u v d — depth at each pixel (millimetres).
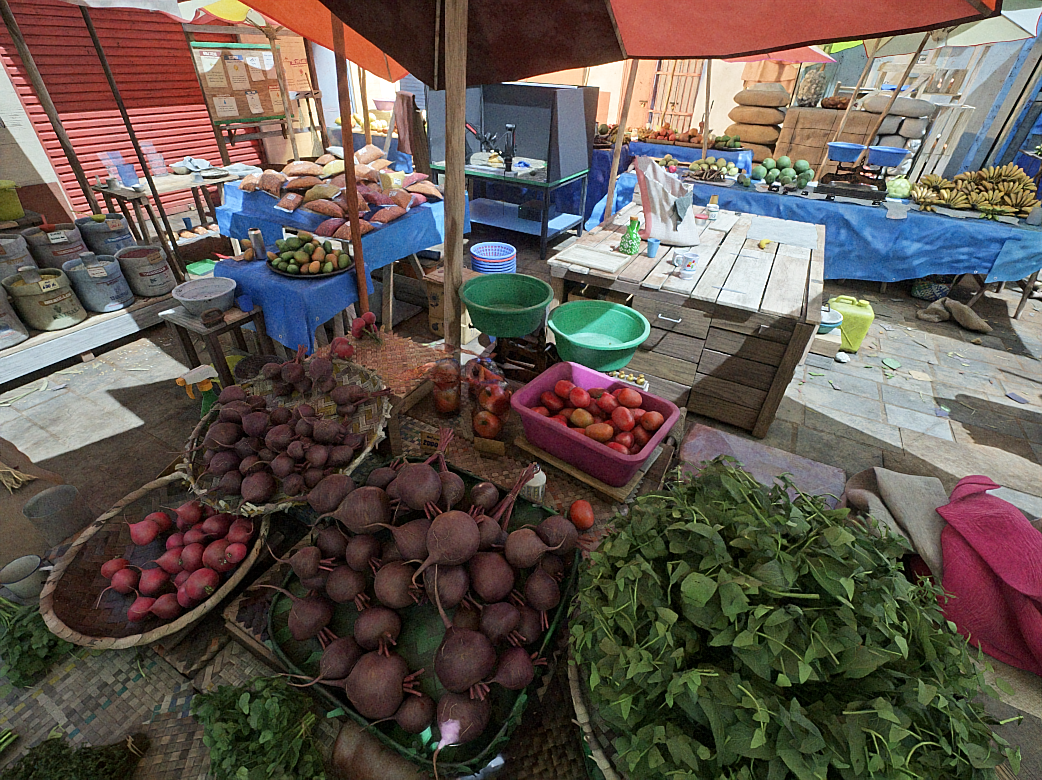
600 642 647
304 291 2482
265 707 751
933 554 1017
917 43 5282
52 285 2857
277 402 1270
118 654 951
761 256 2956
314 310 2551
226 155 5147
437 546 783
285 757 782
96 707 875
